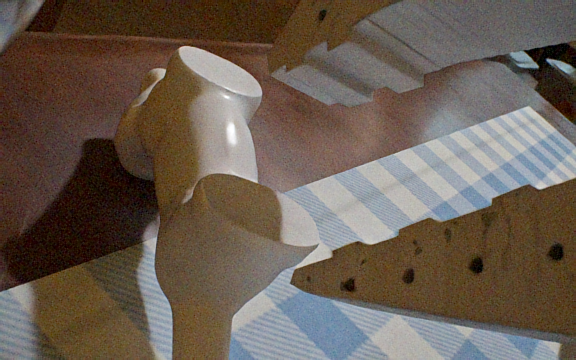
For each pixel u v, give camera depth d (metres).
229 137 0.134
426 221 0.089
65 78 0.187
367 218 0.225
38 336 0.118
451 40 0.110
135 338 0.131
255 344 0.149
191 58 0.145
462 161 0.326
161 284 0.122
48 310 0.123
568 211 0.075
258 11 3.046
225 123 0.136
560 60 3.869
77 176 0.158
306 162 0.231
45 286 0.127
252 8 3.032
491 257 0.081
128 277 0.142
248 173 0.132
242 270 0.115
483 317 0.079
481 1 0.099
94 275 0.137
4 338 0.113
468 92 0.446
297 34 0.120
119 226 0.153
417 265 0.089
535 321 0.074
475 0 0.099
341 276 0.098
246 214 0.113
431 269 0.087
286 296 0.168
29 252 0.132
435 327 0.196
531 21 0.102
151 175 0.165
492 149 0.373
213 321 0.117
